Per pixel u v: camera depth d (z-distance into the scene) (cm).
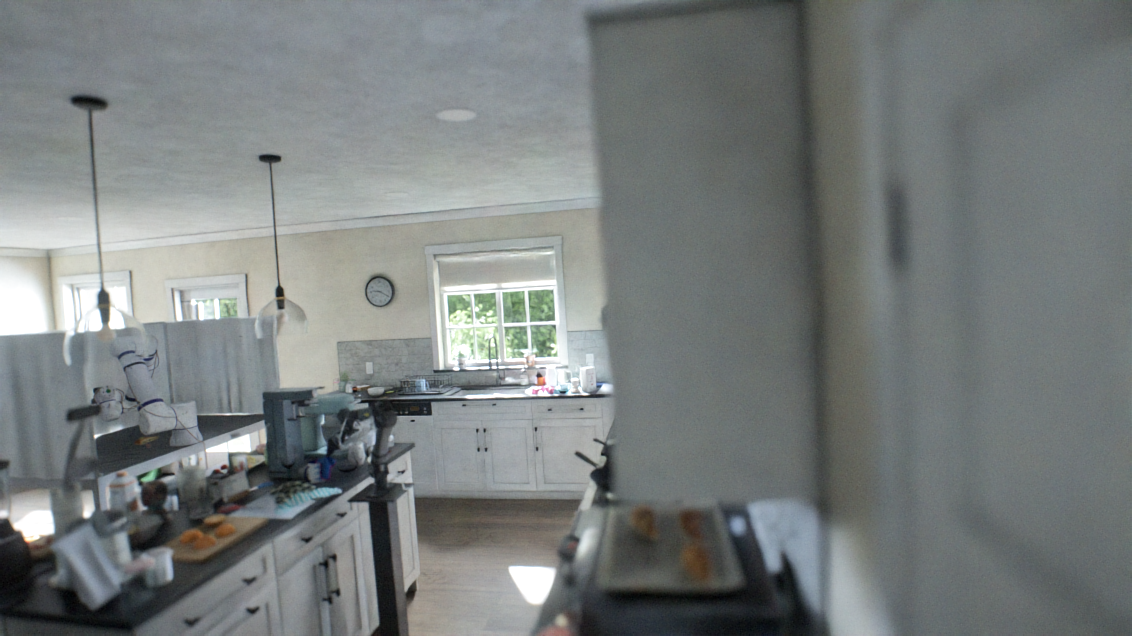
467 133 280.7
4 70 167.8
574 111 255.9
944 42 46.3
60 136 235.9
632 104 94.4
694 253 94.0
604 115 95.4
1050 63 35.4
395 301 552.9
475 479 484.5
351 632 267.5
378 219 546.9
